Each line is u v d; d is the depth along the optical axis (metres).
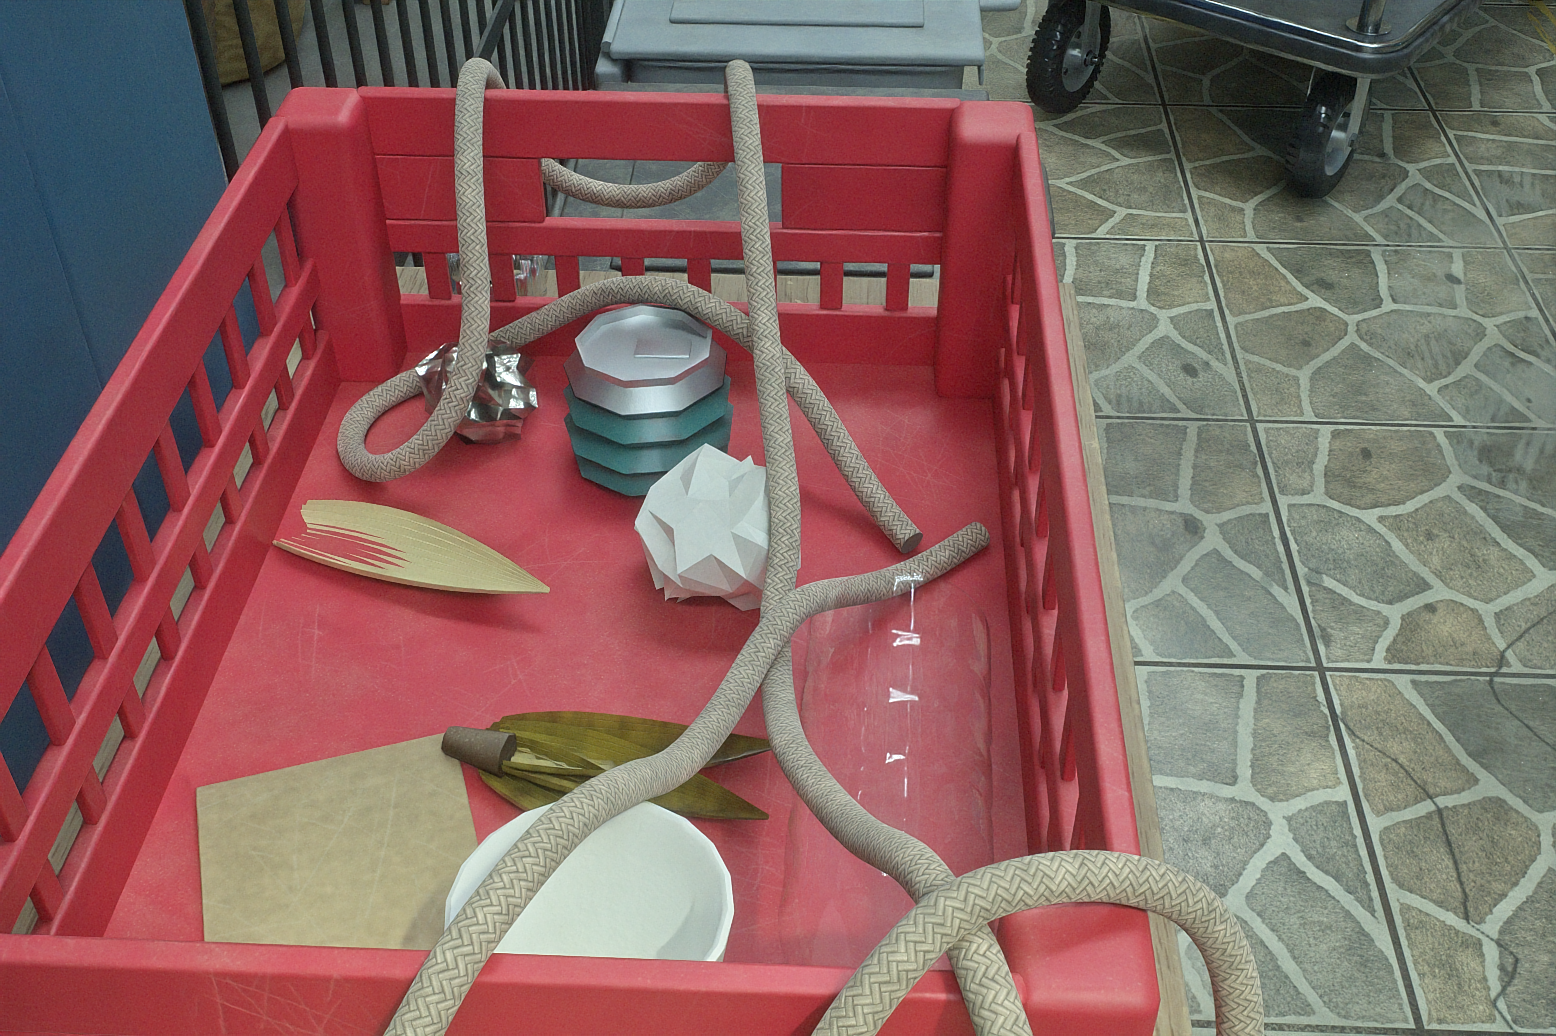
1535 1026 1.479
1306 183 2.519
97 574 0.646
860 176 0.688
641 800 0.427
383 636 0.613
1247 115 2.821
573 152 0.686
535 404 0.689
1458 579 1.930
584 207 1.316
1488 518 2.013
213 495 0.592
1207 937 0.372
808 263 1.240
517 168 0.693
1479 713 1.768
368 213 0.686
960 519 0.664
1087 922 0.365
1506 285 2.413
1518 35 3.066
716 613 0.623
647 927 0.462
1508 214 2.568
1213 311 2.360
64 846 0.558
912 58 1.532
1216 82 2.917
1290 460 2.100
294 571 0.641
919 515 0.666
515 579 0.620
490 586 0.620
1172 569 1.943
